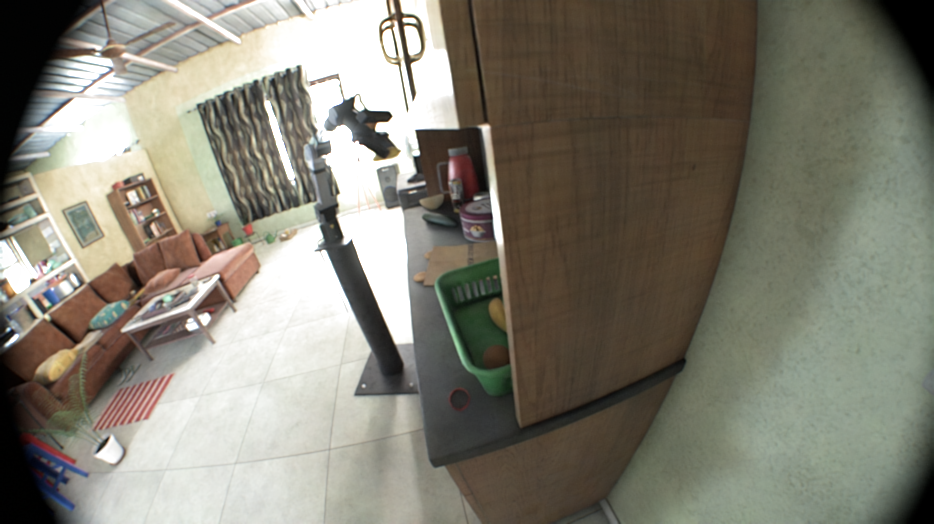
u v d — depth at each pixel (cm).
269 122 350.2
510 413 38.7
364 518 91.0
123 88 226.7
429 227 106.2
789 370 23.2
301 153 391.9
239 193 384.7
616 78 17.1
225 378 163.7
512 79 15.8
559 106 17.4
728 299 31.0
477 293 65.3
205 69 282.2
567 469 51.6
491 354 42.9
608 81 17.1
